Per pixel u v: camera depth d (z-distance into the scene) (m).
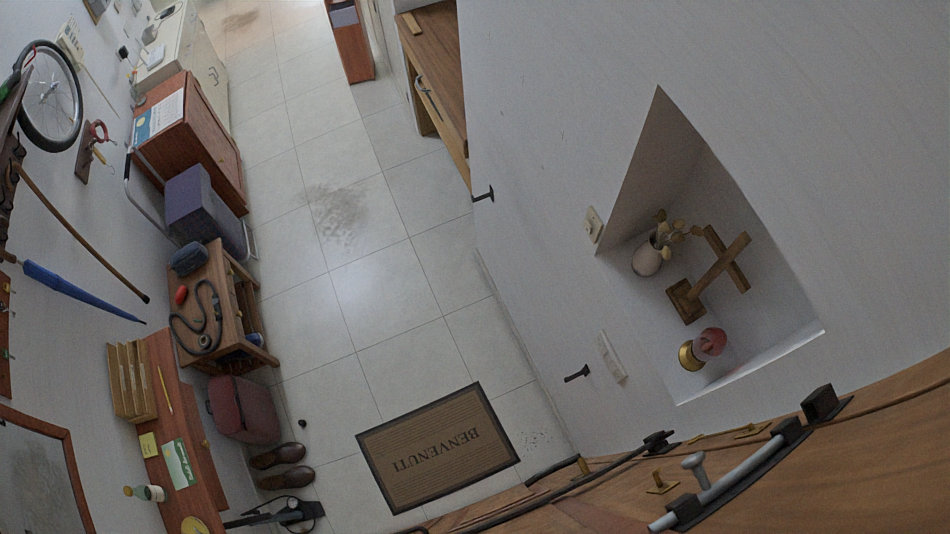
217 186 2.107
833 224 0.316
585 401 1.394
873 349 0.297
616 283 0.870
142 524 0.853
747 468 0.292
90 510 0.655
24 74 0.596
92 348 1.015
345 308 2.169
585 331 1.129
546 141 0.887
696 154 0.701
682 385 0.784
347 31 2.389
